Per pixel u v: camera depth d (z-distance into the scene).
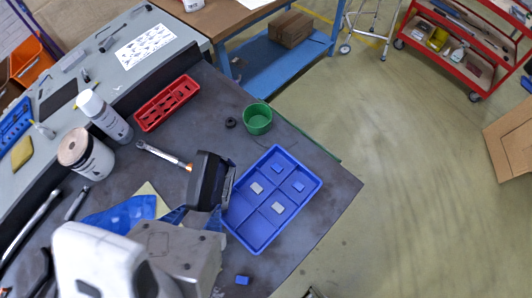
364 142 1.621
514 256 1.189
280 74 1.663
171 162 0.587
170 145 0.610
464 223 1.337
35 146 0.628
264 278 0.467
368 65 1.966
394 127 1.679
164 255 0.176
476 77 1.705
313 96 1.797
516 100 1.867
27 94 0.752
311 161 0.591
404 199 1.432
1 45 1.272
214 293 0.449
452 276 1.183
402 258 1.262
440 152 1.585
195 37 0.843
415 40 1.878
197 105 0.668
